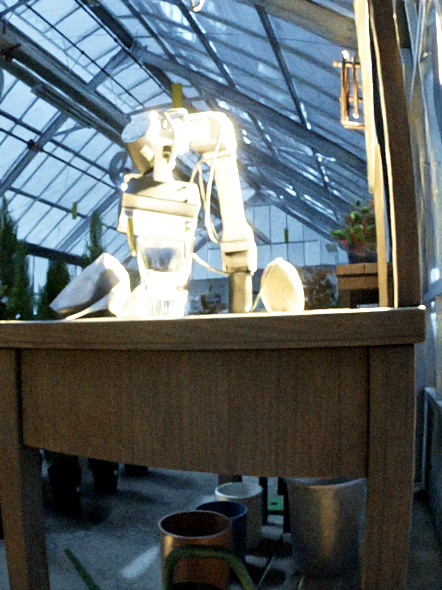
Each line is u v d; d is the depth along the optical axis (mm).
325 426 520
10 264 3056
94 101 5681
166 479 3200
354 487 1235
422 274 2751
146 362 601
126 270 13702
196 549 797
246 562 1374
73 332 607
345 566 1243
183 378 582
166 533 1086
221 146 1099
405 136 494
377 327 478
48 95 5171
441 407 1989
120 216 749
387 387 488
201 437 570
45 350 660
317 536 1236
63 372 646
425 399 2633
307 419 527
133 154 772
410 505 470
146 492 2901
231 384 561
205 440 568
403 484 474
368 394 506
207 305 5209
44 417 655
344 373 516
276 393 542
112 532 2223
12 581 659
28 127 7339
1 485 671
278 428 538
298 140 7363
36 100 7063
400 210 493
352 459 506
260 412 547
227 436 559
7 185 7949
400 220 493
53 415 649
